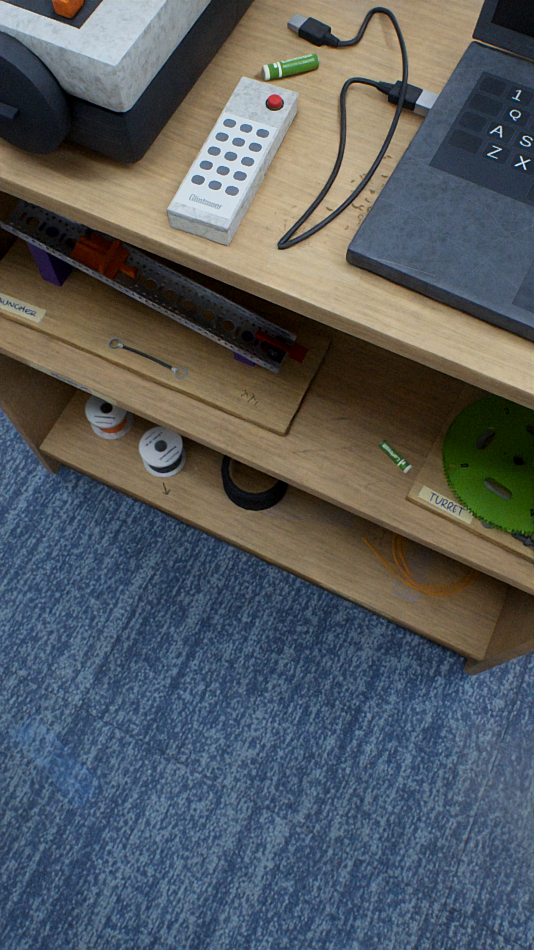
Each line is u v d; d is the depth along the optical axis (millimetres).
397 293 480
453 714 1145
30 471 1298
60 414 1216
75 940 1035
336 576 1114
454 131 509
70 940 1035
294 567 1119
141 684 1163
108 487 1286
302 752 1125
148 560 1237
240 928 1040
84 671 1171
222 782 1110
